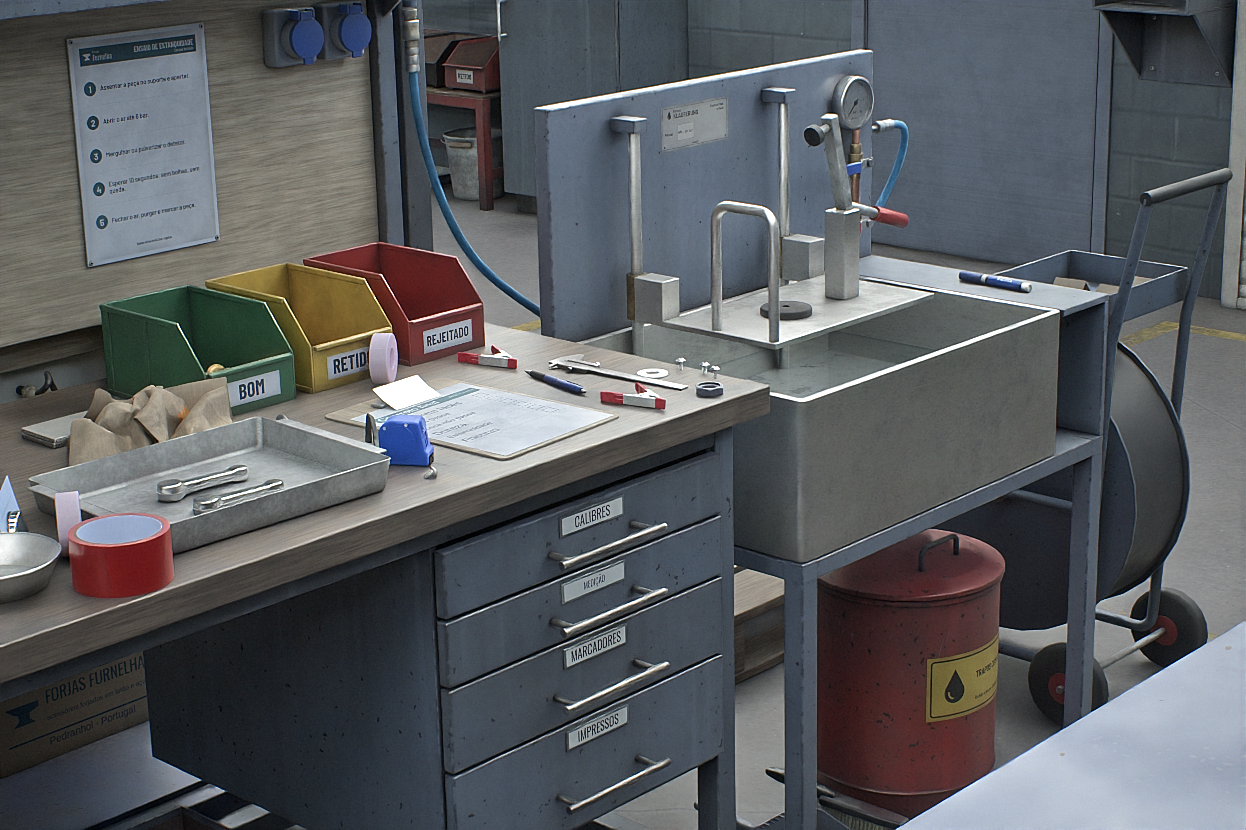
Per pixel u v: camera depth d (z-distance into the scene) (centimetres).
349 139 332.7
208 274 317.9
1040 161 745.5
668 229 351.2
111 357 299.0
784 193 364.7
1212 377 624.9
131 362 296.2
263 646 292.4
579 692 286.1
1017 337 343.1
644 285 338.9
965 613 361.6
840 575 365.1
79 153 297.9
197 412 275.2
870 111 380.9
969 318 362.7
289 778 295.3
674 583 296.4
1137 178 721.7
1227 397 605.6
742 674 427.1
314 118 327.0
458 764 271.7
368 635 276.3
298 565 242.7
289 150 324.6
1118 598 465.3
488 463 268.6
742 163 361.8
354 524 248.3
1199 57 696.1
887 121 390.8
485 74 865.2
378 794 282.4
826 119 339.2
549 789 285.1
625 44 813.4
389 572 270.5
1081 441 365.2
